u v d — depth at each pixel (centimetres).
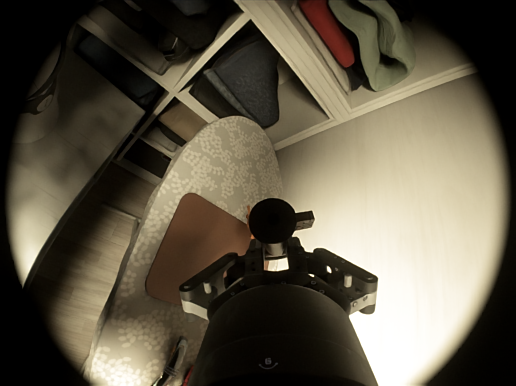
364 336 39.3
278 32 44.4
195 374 6.8
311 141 78.3
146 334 32.9
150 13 45.4
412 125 53.1
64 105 42.0
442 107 49.0
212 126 51.8
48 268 83.8
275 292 9.1
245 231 52.3
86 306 91.5
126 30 53.1
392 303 38.9
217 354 6.9
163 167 115.5
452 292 32.8
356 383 5.5
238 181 54.4
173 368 31.9
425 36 50.0
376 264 44.5
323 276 17.5
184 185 43.6
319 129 66.3
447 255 36.0
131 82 67.7
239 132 57.8
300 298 8.8
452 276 33.9
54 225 37.7
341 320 8.4
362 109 56.8
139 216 118.7
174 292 37.5
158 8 45.1
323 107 59.1
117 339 29.7
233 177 53.4
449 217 38.6
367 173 56.4
